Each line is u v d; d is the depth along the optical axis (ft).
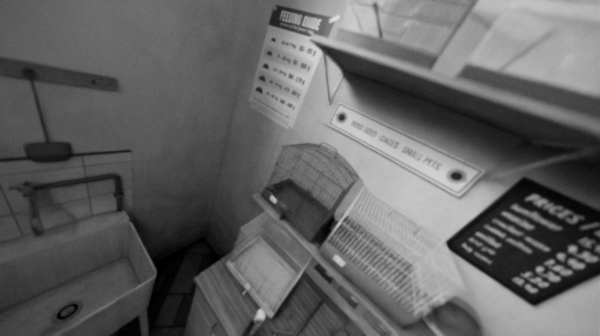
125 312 2.582
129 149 2.876
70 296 2.758
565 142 1.283
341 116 2.668
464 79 1.294
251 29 3.332
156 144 3.160
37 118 1.999
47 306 2.591
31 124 1.990
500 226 1.891
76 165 2.465
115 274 3.185
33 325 2.411
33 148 2.098
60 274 2.713
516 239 1.839
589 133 0.992
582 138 1.100
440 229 2.230
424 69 1.326
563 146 1.363
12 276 2.288
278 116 3.399
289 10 2.913
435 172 2.130
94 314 2.109
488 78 1.223
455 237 2.126
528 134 1.524
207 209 5.377
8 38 1.624
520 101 1.092
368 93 2.446
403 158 2.296
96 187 2.796
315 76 2.846
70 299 2.733
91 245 2.856
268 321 2.660
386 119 2.373
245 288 2.869
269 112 3.512
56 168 2.327
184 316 4.307
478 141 1.909
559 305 1.771
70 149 2.274
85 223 2.846
